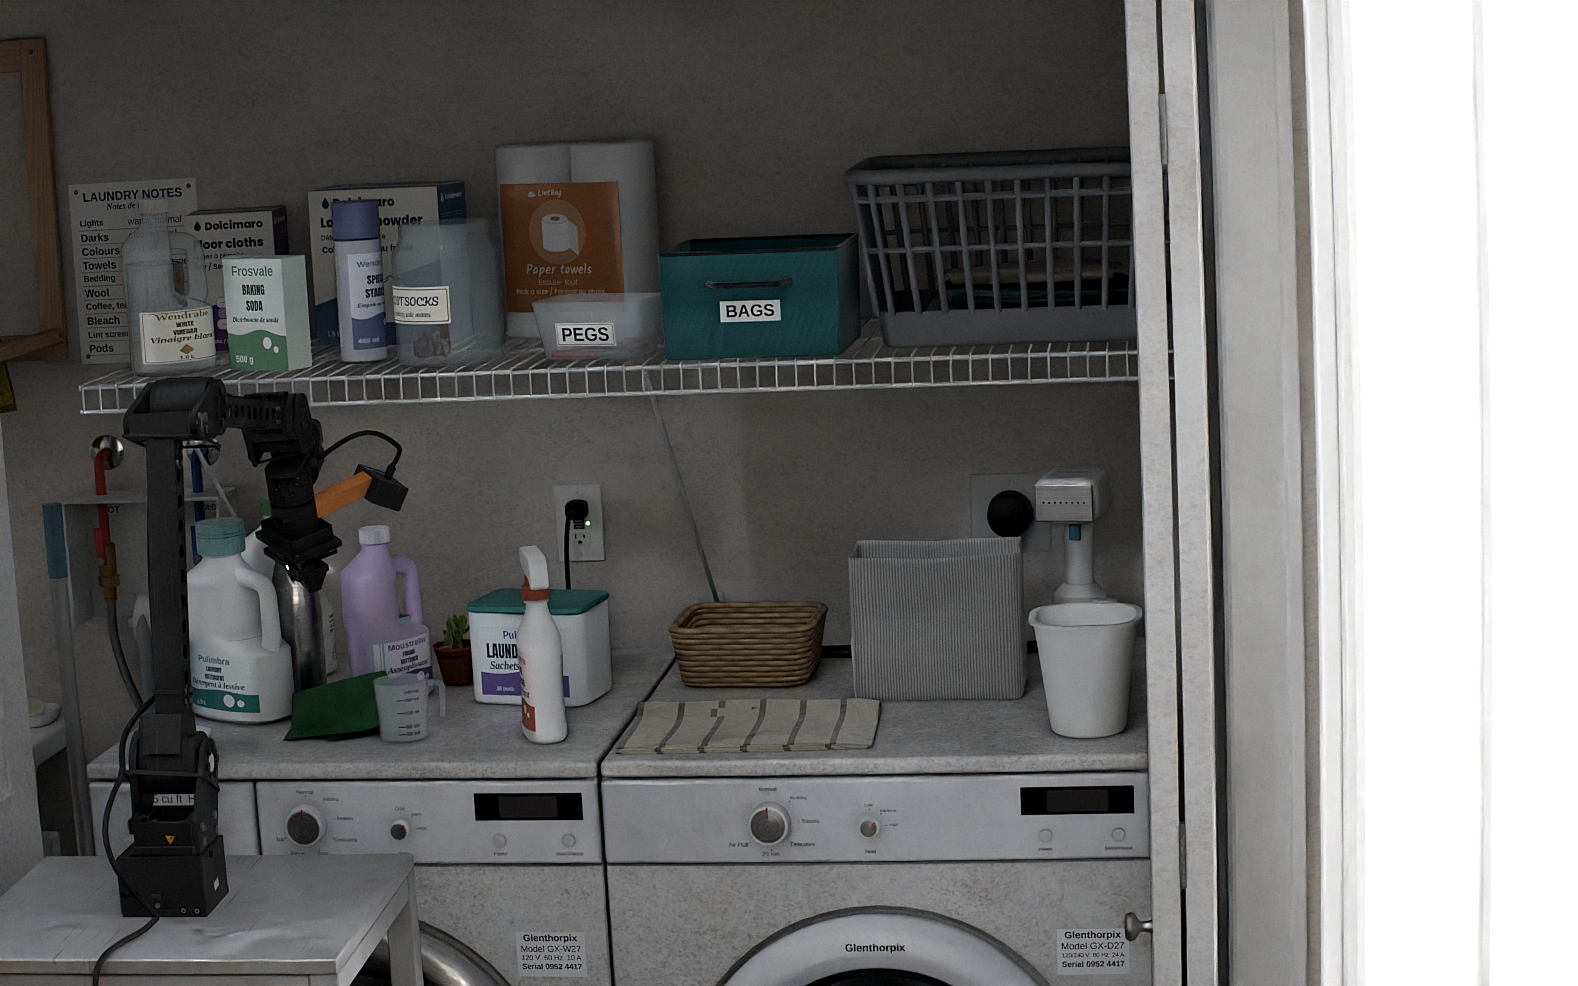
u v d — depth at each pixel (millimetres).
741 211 4284
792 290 3803
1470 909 1496
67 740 3916
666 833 3636
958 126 4220
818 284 3796
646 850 3644
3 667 3486
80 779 3924
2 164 4425
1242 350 3223
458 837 3674
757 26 4234
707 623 4148
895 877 3612
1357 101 1435
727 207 4286
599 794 3654
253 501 4461
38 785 4593
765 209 4279
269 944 2944
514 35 4284
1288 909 3323
